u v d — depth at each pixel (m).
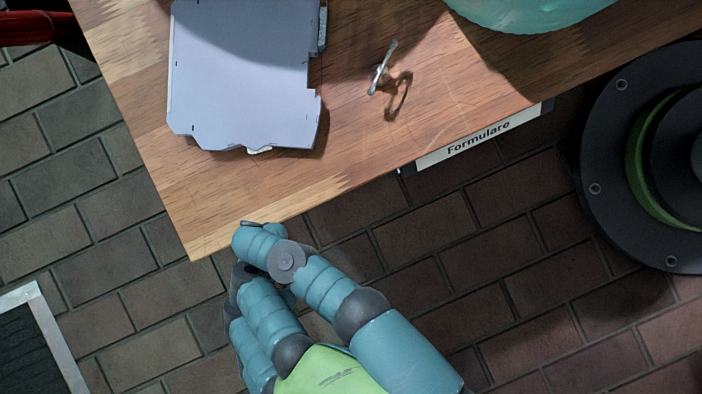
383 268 1.366
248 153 0.407
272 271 0.216
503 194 1.353
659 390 1.366
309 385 0.191
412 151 0.405
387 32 0.402
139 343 1.377
